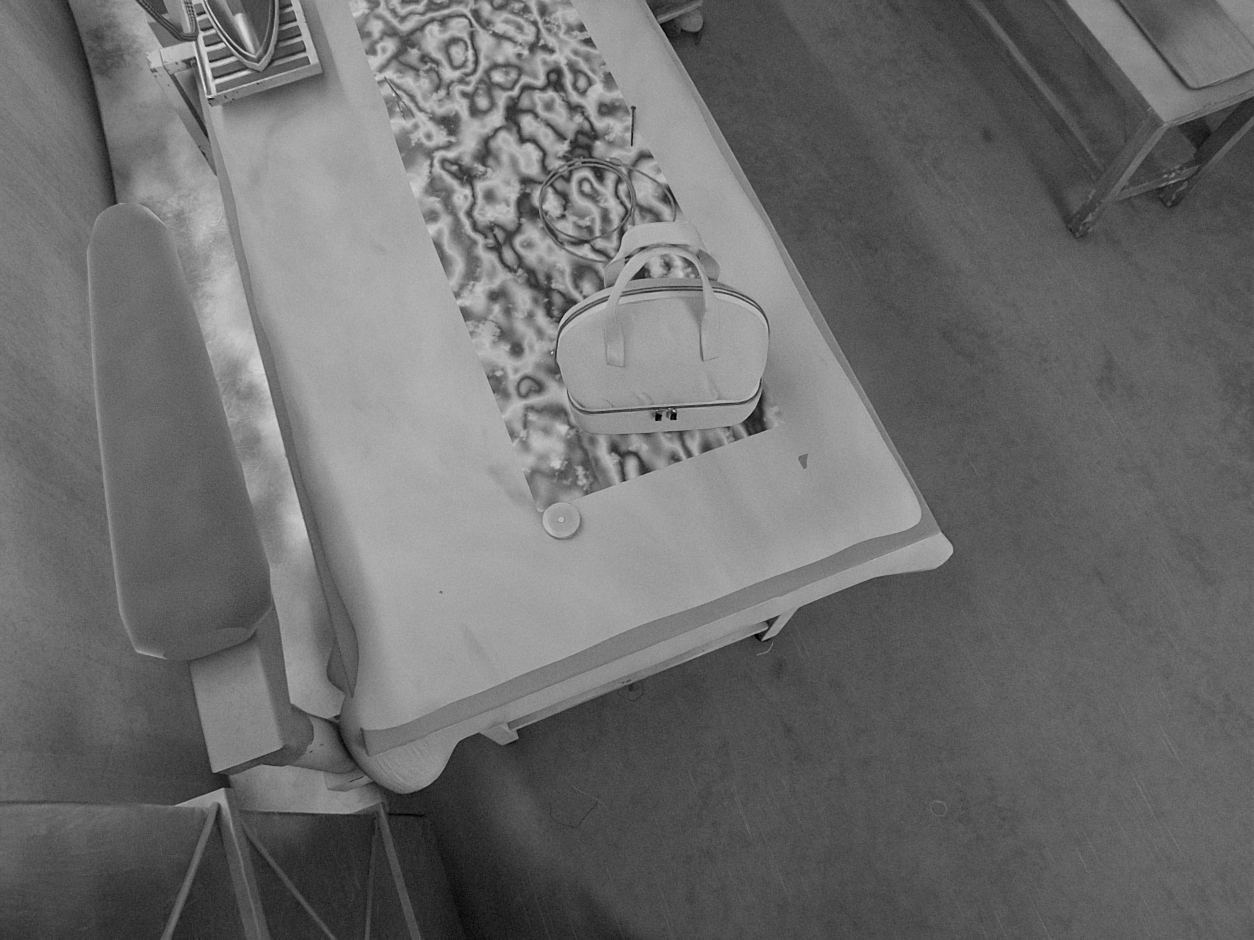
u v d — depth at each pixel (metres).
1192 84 1.918
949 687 1.875
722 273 1.259
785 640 1.913
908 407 2.127
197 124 1.474
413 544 1.106
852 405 1.168
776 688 1.874
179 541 0.841
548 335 1.219
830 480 1.136
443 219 1.293
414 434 1.163
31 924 0.458
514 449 1.155
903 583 1.962
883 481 1.118
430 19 1.451
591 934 1.696
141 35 1.838
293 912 0.786
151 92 1.778
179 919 0.590
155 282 0.959
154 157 1.711
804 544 1.096
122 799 0.990
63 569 1.046
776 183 2.382
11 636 0.894
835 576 1.118
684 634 1.088
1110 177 2.114
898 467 1.141
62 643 0.986
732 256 1.266
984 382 2.153
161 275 0.966
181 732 1.209
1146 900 1.711
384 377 1.195
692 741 1.833
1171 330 2.214
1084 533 2.006
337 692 1.320
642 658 1.087
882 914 1.708
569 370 1.041
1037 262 2.289
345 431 1.161
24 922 0.455
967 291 2.253
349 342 1.216
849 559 1.100
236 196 1.310
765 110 2.480
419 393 1.186
